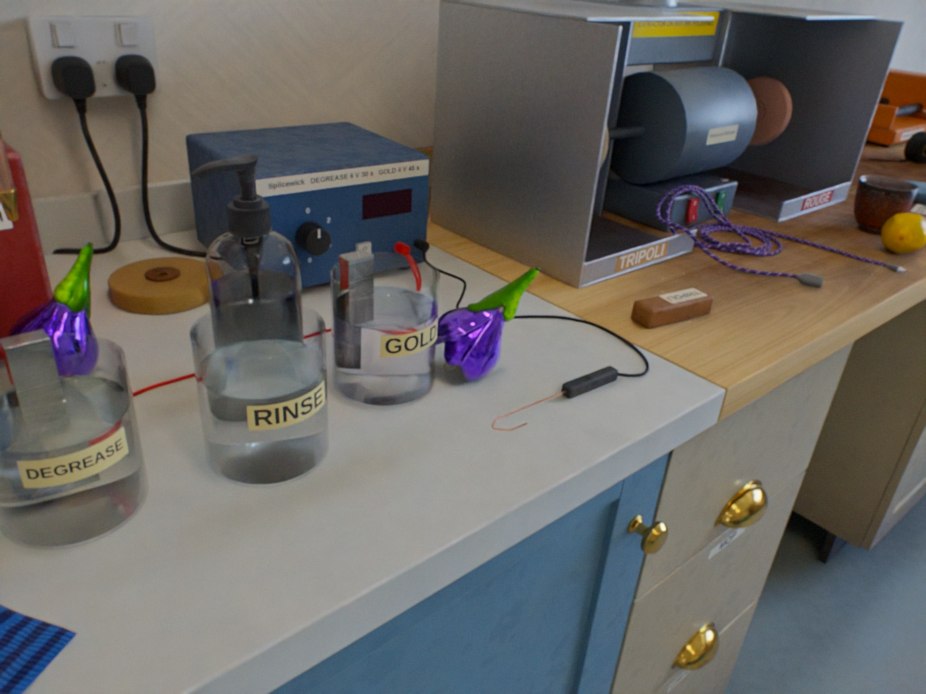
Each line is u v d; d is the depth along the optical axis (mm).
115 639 370
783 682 1425
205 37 822
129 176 829
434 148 919
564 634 725
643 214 1003
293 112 928
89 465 400
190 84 832
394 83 1008
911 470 1565
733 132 984
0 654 355
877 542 1796
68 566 410
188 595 397
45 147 763
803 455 988
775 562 1713
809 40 1158
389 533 448
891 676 1454
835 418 1600
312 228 690
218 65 843
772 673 1442
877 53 1092
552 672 744
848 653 1496
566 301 768
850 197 1201
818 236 1011
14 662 352
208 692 356
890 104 1729
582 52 708
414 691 576
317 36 907
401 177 746
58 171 780
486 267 838
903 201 990
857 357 1528
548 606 674
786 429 895
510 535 486
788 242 981
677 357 673
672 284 827
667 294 745
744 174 1279
